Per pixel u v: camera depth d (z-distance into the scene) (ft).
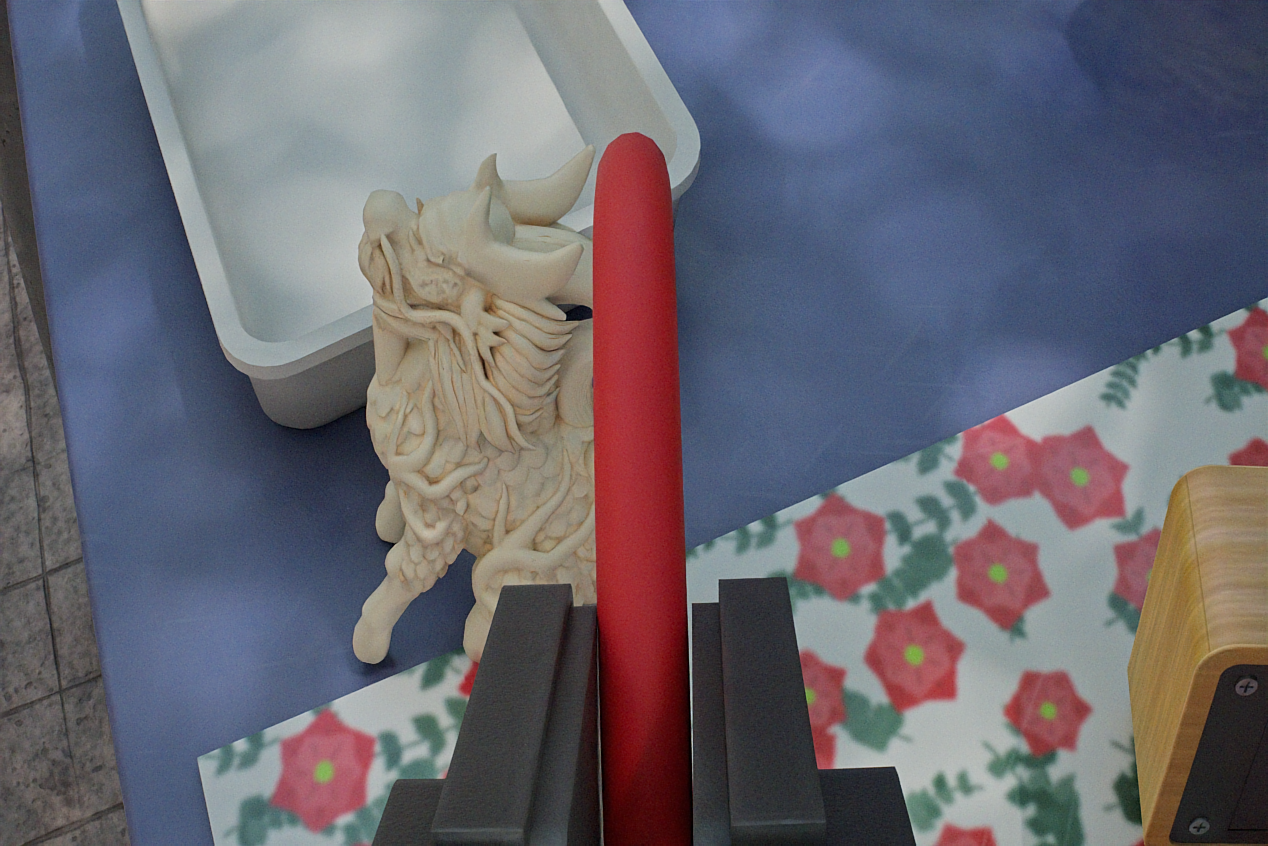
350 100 1.832
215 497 1.558
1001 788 1.369
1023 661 1.433
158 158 1.808
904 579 1.482
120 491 1.564
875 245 1.711
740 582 0.401
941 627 1.454
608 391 0.410
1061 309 1.660
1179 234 1.713
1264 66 1.853
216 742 1.418
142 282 1.708
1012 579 1.479
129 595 1.500
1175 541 1.241
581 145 1.784
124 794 1.397
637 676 0.387
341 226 1.729
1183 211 1.731
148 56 1.718
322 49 1.880
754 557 1.498
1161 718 1.265
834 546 1.502
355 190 1.756
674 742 0.388
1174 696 1.228
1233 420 1.568
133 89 1.871
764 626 0.374
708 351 1.640
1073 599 1.466
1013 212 1.733
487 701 0.340
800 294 1.677
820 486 1.550
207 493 1.561
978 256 1.701
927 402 1.600
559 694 0.355
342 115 1.820
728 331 1.653
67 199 1.778
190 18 1.919
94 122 1.843
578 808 0.327
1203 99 1.823
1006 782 1.372
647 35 1.893
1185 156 1.775
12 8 1.962
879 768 0.379
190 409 1.616
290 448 1.587
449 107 1.821
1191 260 1.693
